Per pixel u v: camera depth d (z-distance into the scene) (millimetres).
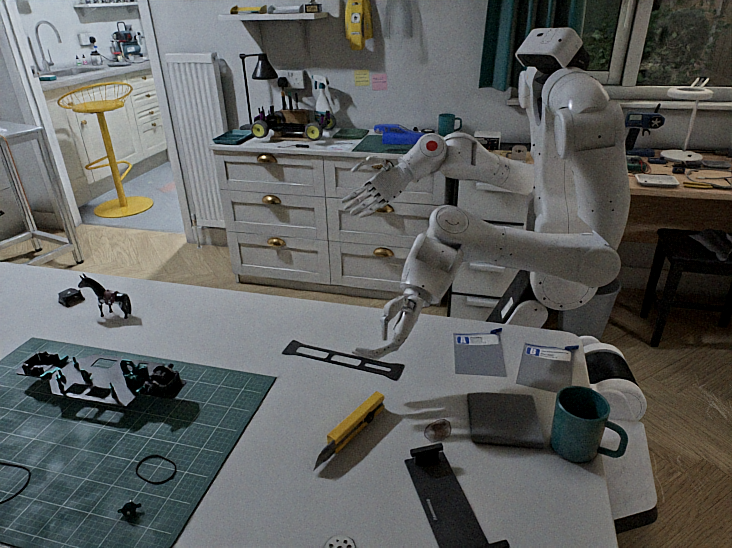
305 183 2469
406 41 2467
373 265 2579
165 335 1180
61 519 769
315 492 801
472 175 1334
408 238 2452
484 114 2526
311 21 2537
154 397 995
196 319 1234
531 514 759
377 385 1013
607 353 1511
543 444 858
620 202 965
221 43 2704
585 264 1013
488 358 1077
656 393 2025
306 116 2668
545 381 1011
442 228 995
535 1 2146
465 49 2416
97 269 3059
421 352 1101
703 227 2336
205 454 869
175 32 2742
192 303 1298
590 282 1027
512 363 1062
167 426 928
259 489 809
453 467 836
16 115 3256
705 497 1615
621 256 2671
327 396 989
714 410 1938
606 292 2341
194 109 2818
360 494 796
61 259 3187
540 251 1017
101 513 776
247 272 2795
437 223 1000
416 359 1081
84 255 3228
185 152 2962
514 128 2520
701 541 1490
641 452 1393
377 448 875
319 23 2532
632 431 1372
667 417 1913
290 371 1057
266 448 881
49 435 916
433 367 1057
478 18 2344
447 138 1323
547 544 718
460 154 1302
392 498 789
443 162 1330
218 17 2446
